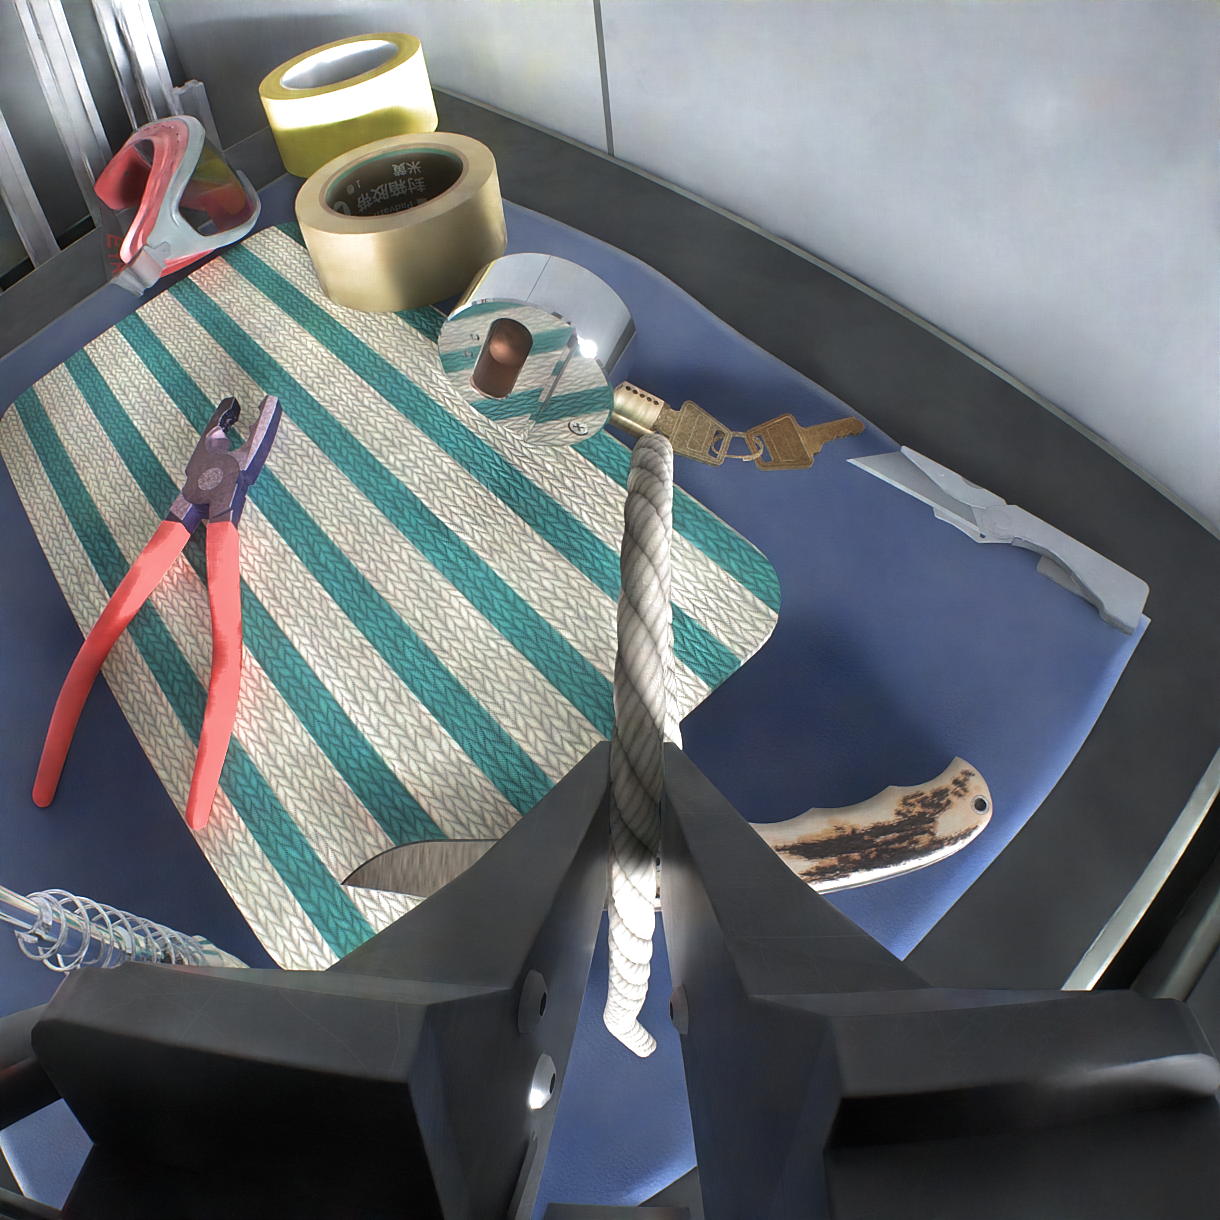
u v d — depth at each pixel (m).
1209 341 0.273
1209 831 0.304
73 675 0.314
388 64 0.468
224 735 0.297
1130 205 0.266
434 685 0.307
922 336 0.382
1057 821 0.262
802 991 0.068
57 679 0.331
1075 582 0.302
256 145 0.558
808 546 0.326
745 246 0.426
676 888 0.102
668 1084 0.235
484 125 0.526
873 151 0.352
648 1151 0.225
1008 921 0.247
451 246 0.395
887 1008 0.052
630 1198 0.218
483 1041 0.063
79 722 0.319
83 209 1.043
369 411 0.382
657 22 0.391
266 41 0.751
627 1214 0.052
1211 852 0.281
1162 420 0.316
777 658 0.304
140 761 0.308
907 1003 0.054
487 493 0.349
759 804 0.277
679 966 0.101
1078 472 0.333
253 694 0.313
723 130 0.415
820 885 0.250
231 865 0.279
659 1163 0.223
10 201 0.759
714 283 0.412
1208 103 0.211
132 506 0.371
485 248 0.413
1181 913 0.267
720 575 0.318
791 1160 0.054
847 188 0.380
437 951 0.075
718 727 0.293
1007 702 0.284
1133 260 0.281
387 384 0.390
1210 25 0.190
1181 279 0.267
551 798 0.106
